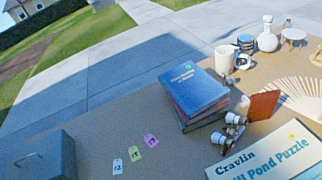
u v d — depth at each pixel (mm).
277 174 259
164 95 600
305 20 1943
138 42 2765
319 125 333
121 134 518
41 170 382
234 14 2662
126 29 3470
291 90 440
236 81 547
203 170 363
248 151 316
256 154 304
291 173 251
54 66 3191
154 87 648
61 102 2081
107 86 2045
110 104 645
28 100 2440
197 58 1959
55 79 2689
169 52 2238
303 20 1957
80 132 571
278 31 699
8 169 411
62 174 366
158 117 531
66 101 2063
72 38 4264
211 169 316
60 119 1813
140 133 502
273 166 272
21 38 8878
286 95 434
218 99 425
